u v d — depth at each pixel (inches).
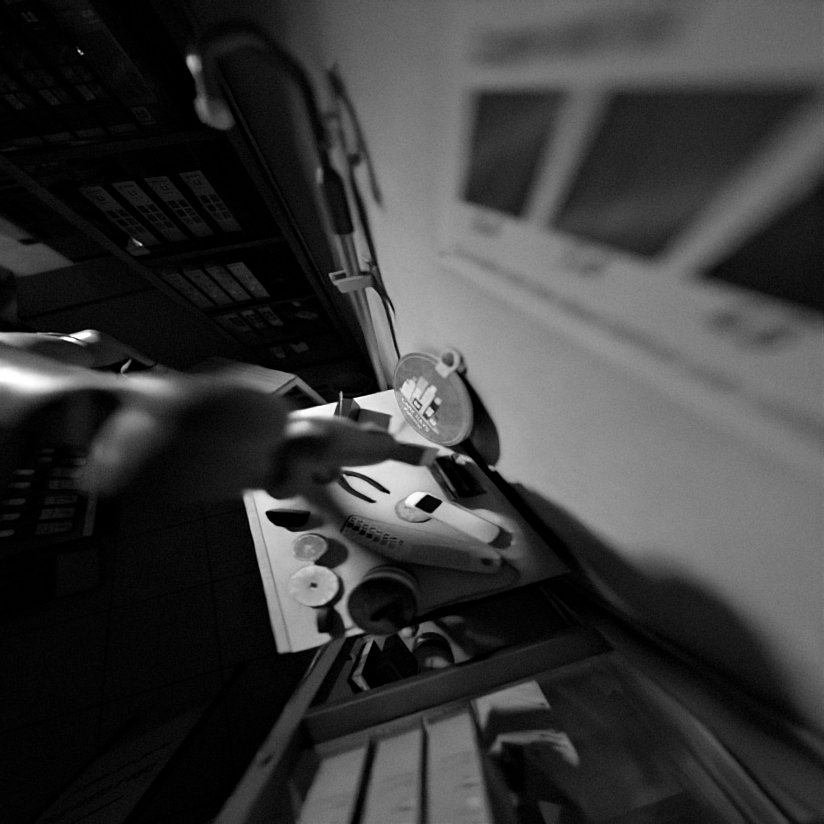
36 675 37.69
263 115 15.68
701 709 8.40
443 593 14.81
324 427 7.67
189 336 61.17
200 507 50.94
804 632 5.51
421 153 6.67
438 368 13.80
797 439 3.61
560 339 6.42
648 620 11.82
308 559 15.54
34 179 20.28
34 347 13.05
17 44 16.73
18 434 56.51
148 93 19.27
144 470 4.13
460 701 12.39
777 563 5.12
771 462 4.21
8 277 132.84
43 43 16.89
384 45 5.71
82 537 44.86
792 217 2.63
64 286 51.65
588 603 15.83
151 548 47.04
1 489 49.16
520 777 12.43
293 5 7.47
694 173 3.00
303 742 11.88
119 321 52.01
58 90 18.63
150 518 50.42
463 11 3.95
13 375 5.40
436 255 8.85
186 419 4.22
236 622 39.53
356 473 19.28
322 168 10.35
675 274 3.67
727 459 4.76
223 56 15.48
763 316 3.20
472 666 13.06
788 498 4.31
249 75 13.71
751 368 3.58
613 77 3.09
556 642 13.34
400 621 12.13
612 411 6.38
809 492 4.02
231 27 7.02
